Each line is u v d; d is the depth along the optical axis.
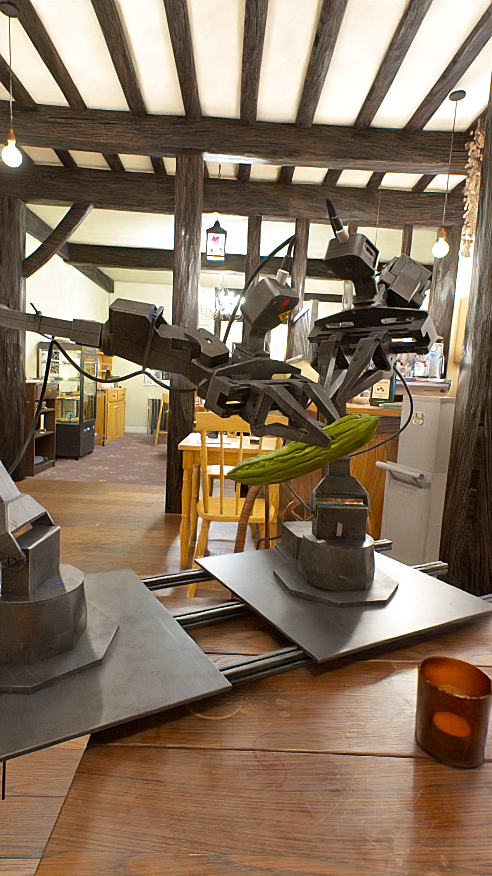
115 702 0.534
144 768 0.483
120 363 9.530
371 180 4.520
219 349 0.547
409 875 0.396
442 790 0.479
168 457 4.047
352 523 0.868
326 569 0.835
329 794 0.466
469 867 0.407
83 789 0.457
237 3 2.576
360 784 0.479
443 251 3.241
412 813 0.452
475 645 0.753
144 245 6.717
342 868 0.398
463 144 3.682
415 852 0.415
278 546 1.038
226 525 3.848
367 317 0.574
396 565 0.993
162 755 0.501
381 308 0.552
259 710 0.575
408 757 0.521
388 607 0.801
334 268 0.555
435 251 3.260
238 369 0.498
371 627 0.731
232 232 5.900
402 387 4.391
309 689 0.619
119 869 0.387
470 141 3.680
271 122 3.655
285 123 3.656
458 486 1.509
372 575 0.874
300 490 1.323
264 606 0.778
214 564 0.942
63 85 3.327
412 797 0.469
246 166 4.348
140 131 3.649
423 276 0.619
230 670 0.613
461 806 0.463
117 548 3.212
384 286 0.573
